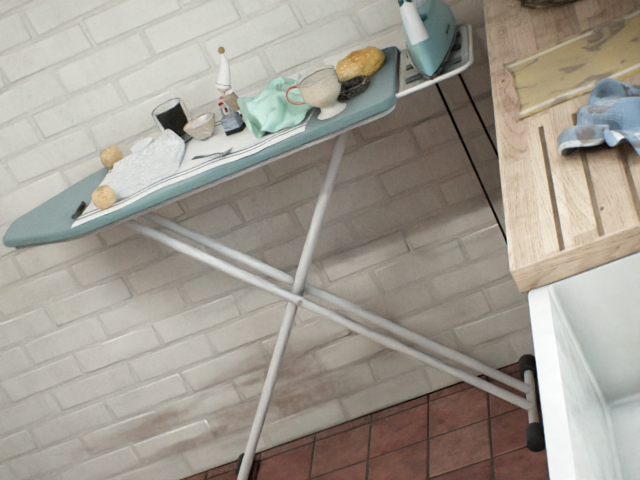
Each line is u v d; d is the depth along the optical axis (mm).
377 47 3084
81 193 3106
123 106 3198
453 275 3329
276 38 3091
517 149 2193
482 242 3283
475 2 3019
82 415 3603
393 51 2974
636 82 2208
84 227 2916
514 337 3397
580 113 2066
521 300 3347
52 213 3076
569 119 2202
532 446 3072
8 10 3110
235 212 3299
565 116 2219
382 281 3351
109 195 2910
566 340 1851
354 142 3193
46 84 3186
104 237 3355
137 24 3101
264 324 3432
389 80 2826
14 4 3102
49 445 3657
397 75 2863
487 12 2831
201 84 3156
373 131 3176
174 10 3079
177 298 3420
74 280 3420
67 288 3431
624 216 1856
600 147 2067
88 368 3532
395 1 3031
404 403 3501
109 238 3355
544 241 1897
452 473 3157
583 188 1978
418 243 3296
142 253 3368
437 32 2806
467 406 3361
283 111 2865
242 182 3260
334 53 3099
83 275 3408
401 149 3189
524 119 2282
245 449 3612
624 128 2053
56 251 3384
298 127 2823
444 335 3407
